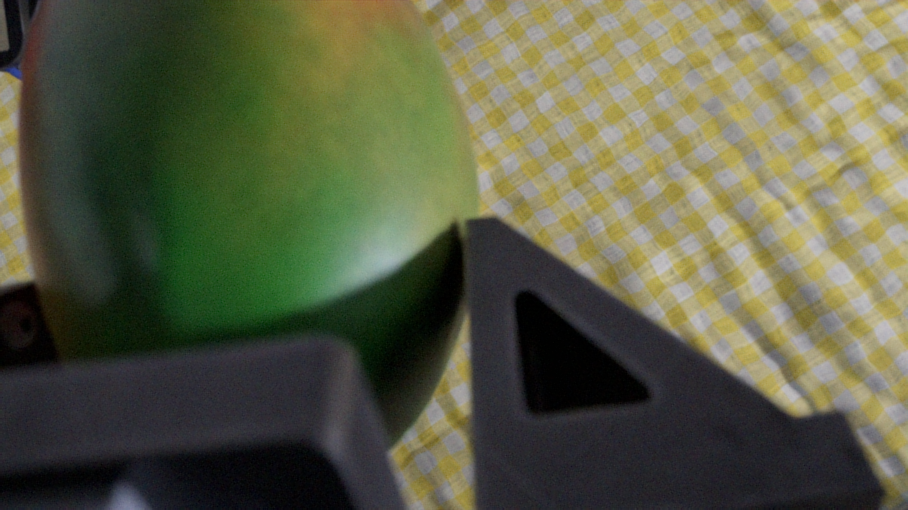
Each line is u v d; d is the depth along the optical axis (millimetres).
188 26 76
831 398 415
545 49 465
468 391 444
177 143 72
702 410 62
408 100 87
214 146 72
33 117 80
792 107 439
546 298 77
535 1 470
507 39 470
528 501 58
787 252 429
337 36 82
